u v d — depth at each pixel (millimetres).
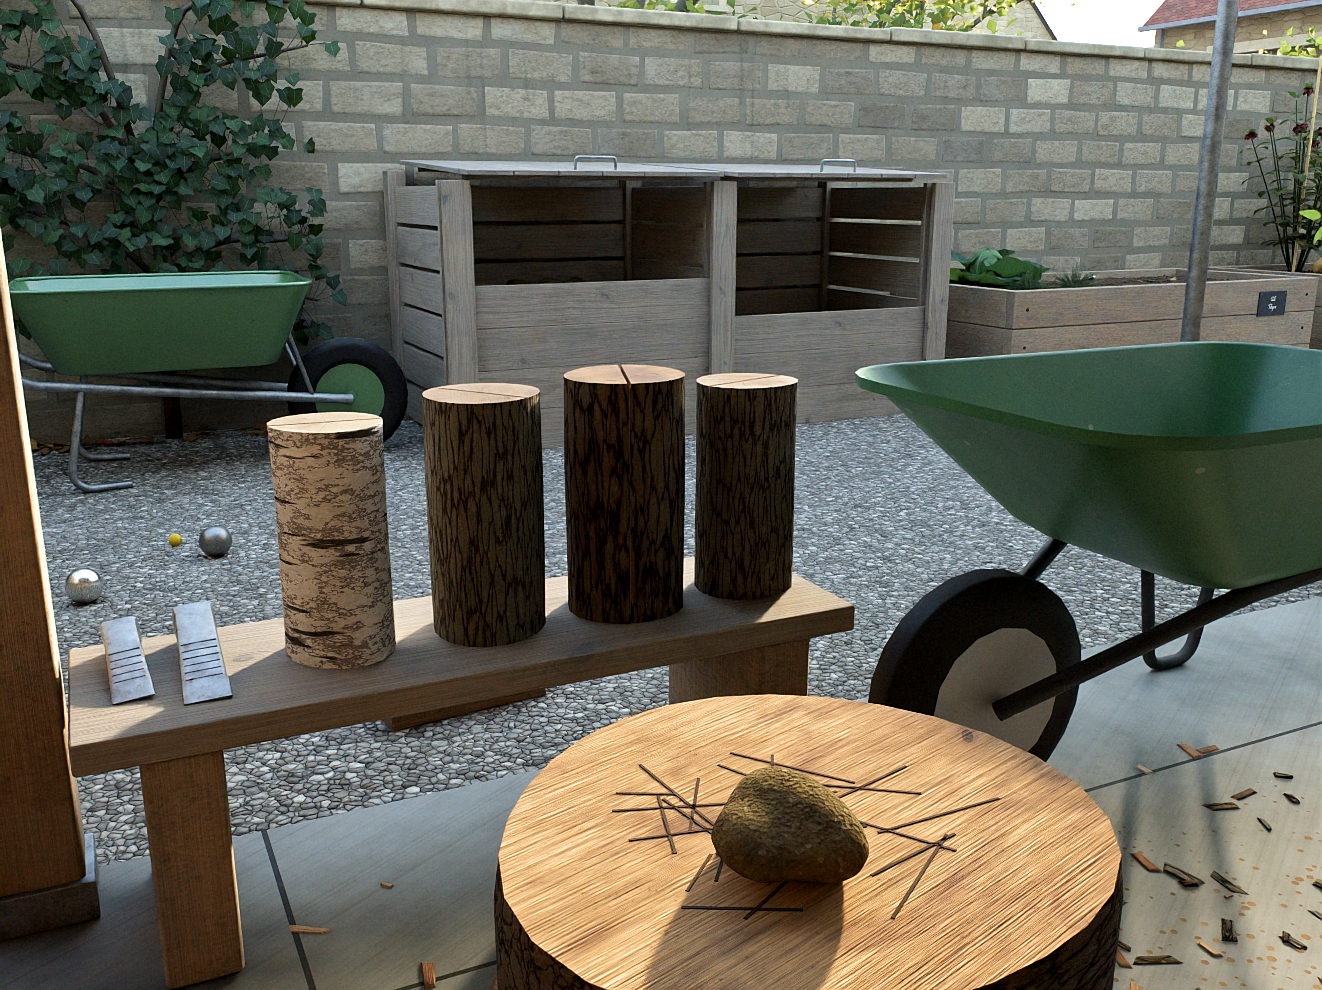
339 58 4088
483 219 4365
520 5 4290
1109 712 1917
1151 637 1517
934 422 1593
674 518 1454
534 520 1386
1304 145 5834
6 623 1265
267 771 1721
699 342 4056
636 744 882
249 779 1698
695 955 638
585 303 3839
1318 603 2426
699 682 1643
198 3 3667
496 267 4429
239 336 3368
